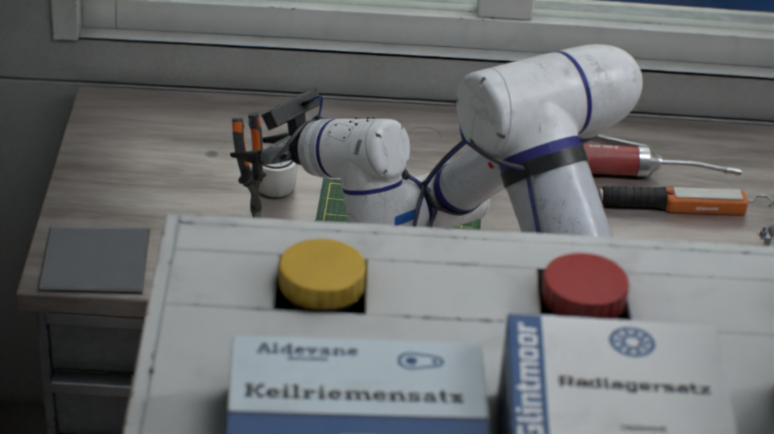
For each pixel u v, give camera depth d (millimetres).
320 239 1531
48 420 3105
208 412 1369
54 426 3113
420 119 3393
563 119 2292
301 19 3400
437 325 1478
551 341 1336
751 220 3180
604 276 1513
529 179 2266
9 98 3452
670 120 3453
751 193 3254
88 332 2981
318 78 3422
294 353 1351
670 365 1321
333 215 3103
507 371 1330
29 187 3582
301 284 1476
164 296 1487
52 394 3067
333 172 2822
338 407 1302
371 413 1299
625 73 2344
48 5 3325
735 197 3177
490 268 1549
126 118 3330
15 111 3470
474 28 3409
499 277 1539
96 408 3086
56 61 3400
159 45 3378
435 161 3274
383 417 1296
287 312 1479
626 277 1514
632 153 3241
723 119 3475
